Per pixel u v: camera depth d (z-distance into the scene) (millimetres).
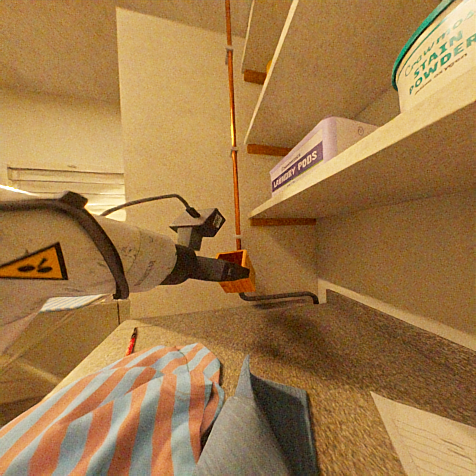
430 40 120
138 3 567
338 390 211
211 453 135
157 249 125
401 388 212
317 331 342
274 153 494
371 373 236
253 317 409
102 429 162
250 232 490
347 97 324
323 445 156
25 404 822
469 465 140
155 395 184
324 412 185
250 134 432
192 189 454
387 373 235
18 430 158
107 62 752
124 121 419
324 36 223
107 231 98
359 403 194
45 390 871
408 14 203
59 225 79
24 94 878
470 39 103
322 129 214
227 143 477
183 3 570
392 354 271
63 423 160
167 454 149
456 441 156
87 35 651
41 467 137
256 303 492
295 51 241
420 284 275
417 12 202
